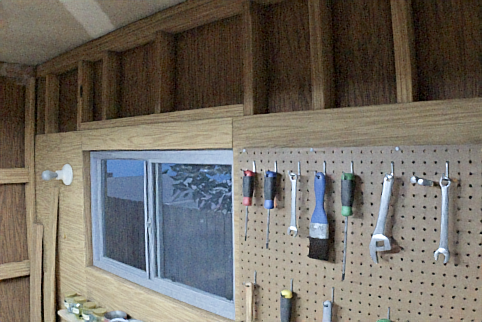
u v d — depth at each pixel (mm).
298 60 1162
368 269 887
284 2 1198
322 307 964
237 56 1323
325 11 1054
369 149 897
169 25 1434
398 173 848
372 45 1006
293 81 1173
